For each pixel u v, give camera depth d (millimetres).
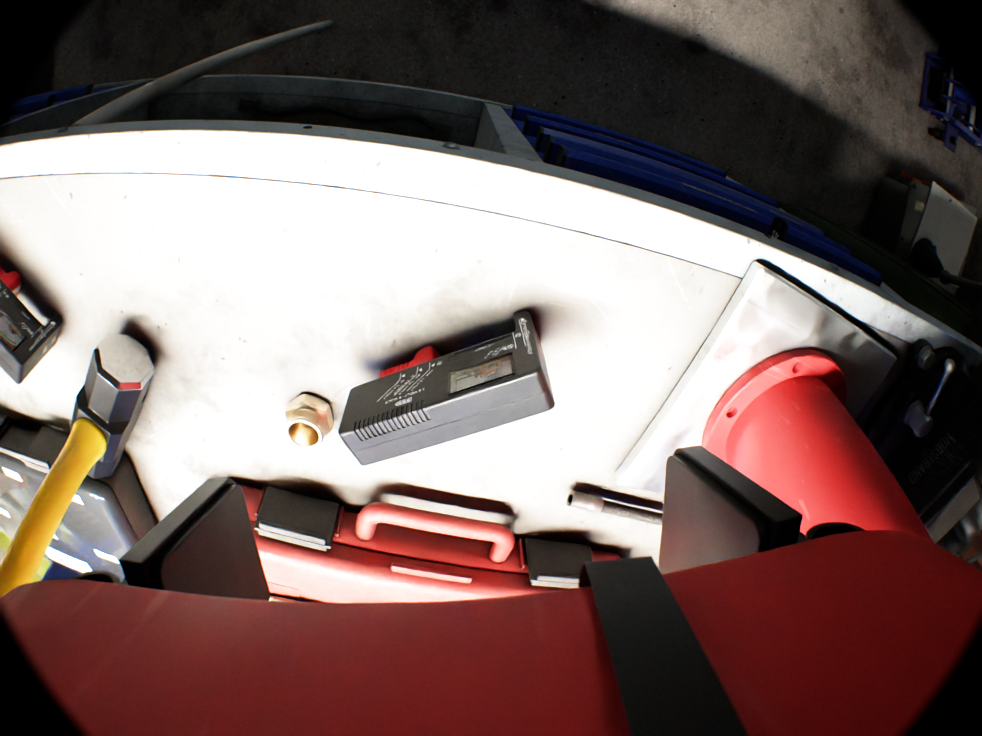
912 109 912
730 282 273
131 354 254
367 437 249
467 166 232
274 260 253
